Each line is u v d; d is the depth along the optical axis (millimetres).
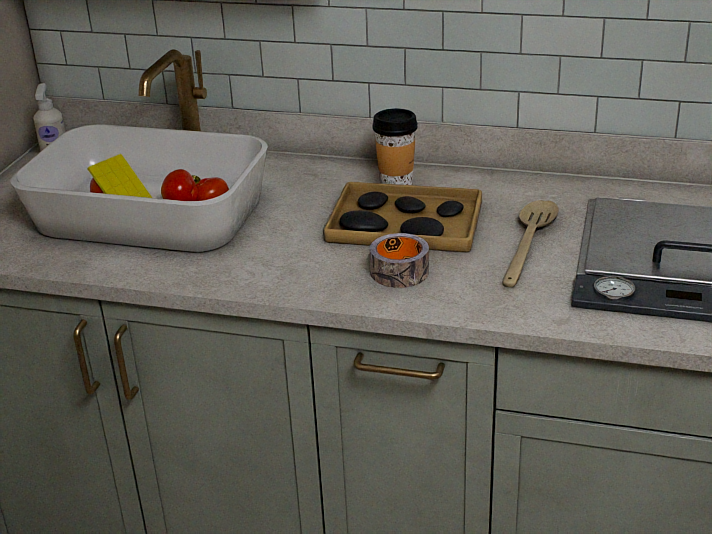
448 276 1812
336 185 2128
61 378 2002
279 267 1862
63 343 1953
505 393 1744
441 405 1793
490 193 2070
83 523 2210
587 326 1667
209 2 2146
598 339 1635
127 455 2060
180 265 1882
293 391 1860
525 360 1699
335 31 2106
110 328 1897
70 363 1975
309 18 2106
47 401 2045
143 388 1959
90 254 1930
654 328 1654
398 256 1859
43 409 2060
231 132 2281
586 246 1872
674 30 1931
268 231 1976
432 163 2191
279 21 2126
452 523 1930
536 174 2133
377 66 2121
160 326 1868
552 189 2073
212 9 2151
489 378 1733
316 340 1787
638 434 1712
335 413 1861
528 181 2107
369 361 1785
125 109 2322
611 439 1732
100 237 1949
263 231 1977
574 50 1999
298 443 1922
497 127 2118
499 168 2156
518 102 2085
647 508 1792
